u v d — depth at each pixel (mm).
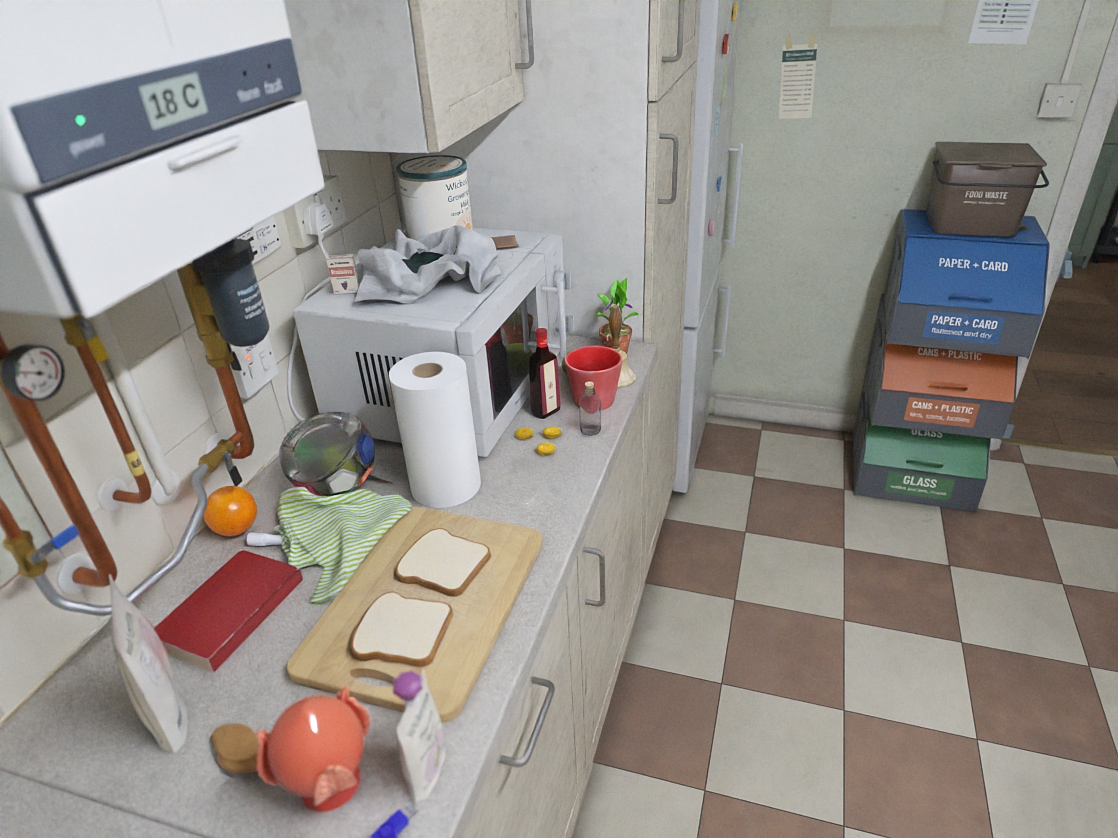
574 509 1226
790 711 1924
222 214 793
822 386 2870
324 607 1073
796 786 1759
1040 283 2123
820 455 2809
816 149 2430
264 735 793
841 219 2523
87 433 999
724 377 2972
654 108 1422
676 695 1977
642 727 1904
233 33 775
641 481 1834
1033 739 1832
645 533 1991
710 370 2836
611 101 1437
